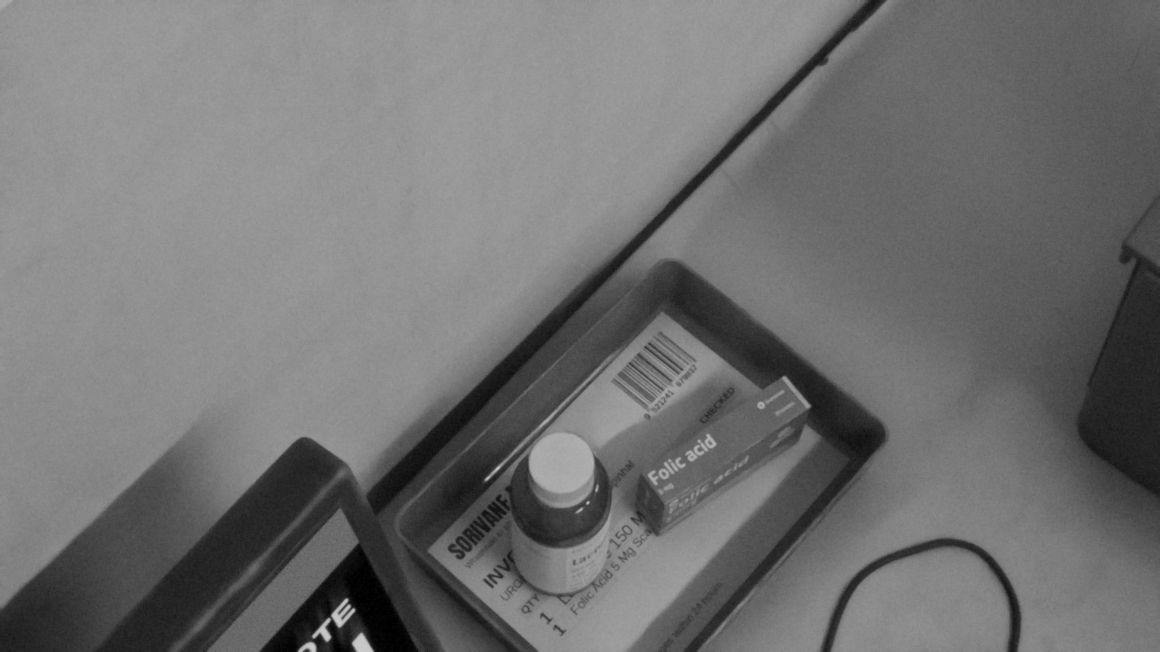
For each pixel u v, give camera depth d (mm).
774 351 939
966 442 950
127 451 661
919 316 990
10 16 452
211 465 732
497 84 730
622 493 926
